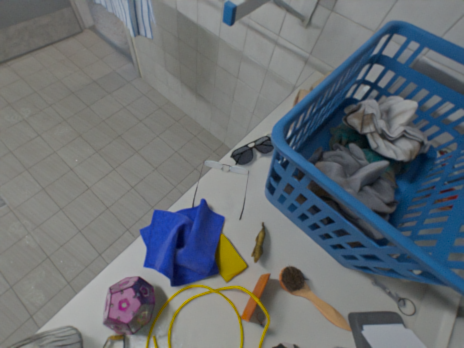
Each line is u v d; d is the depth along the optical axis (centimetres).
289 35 89.9
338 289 52.8
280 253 55.4
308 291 50.9
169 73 166.7
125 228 143.0
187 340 46.1
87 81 196.4
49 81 192.9
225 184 62.7
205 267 48.0
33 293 123.9
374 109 63.7
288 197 50.6
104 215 145.7
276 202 57.3
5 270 127.8
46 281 126.8
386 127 57.9
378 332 45.7
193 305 49.0
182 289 49.7
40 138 167.4
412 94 65.0
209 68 133.9
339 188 35.1
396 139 57.3
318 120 62.2
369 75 79.9
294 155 37.2
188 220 51.3
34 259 131.2
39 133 169.2
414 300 53.1
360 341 46.1
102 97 189.7
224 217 57.9
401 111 58.0
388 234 32.8
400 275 41.4
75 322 46.1
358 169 50.9
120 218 145.6
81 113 180.6
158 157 168.0
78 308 47.2
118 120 180.4
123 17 96.2
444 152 71.9
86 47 215.8
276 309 49.9
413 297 53.4
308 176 37.4
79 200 148.8
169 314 47.9
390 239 33.3
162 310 47.7
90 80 197.2
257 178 64.3
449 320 46.4
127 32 168.3
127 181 157.5
